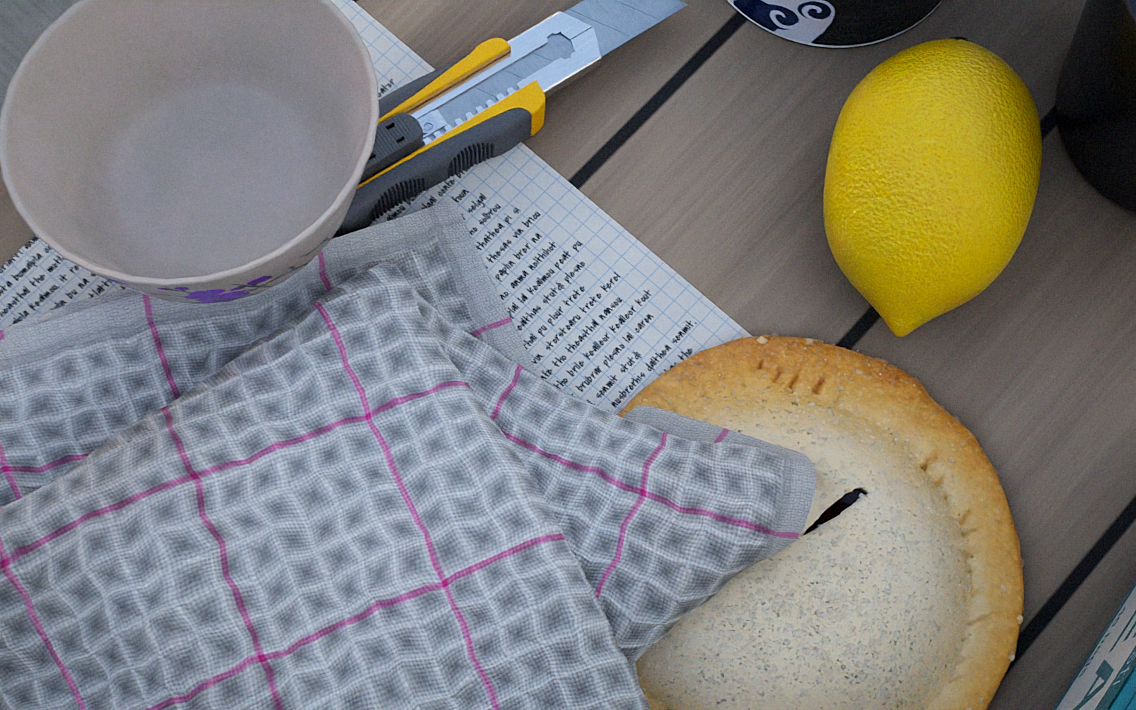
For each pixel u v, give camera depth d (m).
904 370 0.544
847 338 0.546
